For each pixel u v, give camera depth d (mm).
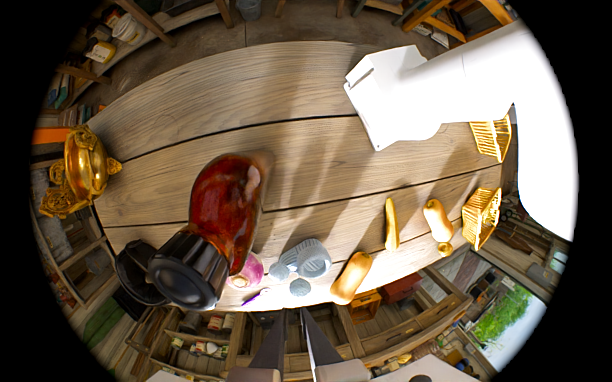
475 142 288
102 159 151
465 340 568
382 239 307
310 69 213
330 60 212
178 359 713
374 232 299
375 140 248
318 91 224
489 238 1636
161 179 222
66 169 105
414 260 346
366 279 334
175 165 221
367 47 210
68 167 110
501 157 229
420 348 686
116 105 168
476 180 320
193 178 231
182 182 230
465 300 647
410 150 266
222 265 53
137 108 182
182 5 446
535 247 799
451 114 112
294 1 756
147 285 240
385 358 563
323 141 244
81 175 147
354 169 261
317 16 817
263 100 218
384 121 192
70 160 113
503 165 1492
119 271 182
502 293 2531
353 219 284
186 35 720
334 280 319
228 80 202
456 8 561
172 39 655
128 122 184
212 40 778
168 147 213
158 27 474
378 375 575
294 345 1085
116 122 177
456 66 75
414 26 776
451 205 321
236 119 219
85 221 682
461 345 548
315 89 222
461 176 304
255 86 210
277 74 210
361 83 184
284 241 278
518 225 1340
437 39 891
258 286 300
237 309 316
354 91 211
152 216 235
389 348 568
